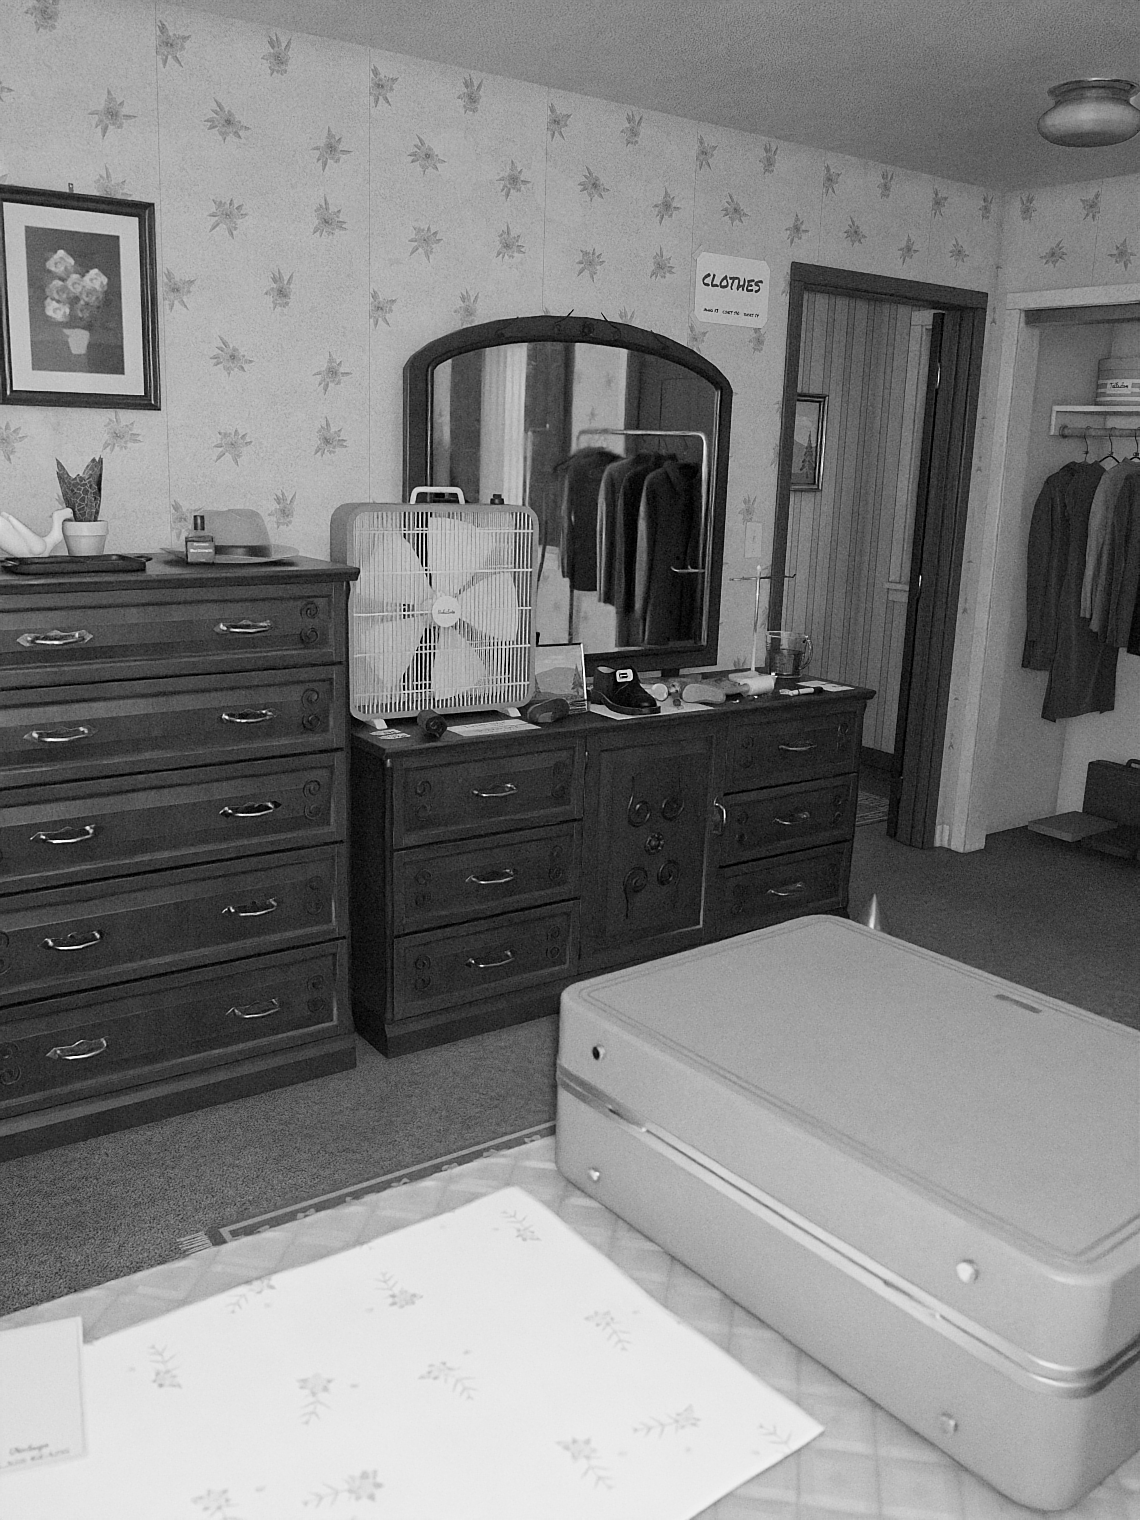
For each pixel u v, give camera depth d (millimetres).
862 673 6357
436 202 3293
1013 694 5180
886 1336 1188
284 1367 1234
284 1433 1151
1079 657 4986
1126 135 3202
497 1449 1142
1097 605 4748
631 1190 1470
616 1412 1192
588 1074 1508
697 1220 1384
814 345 5804
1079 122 3155
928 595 4858
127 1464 1107
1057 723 5406
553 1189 1558
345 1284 1361
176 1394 1192
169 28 2832
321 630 2848
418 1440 1149
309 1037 3044
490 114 3327
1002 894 4548
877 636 6251
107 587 2542
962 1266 1100
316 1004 3033
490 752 3175
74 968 2683
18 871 2575
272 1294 1340
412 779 3066
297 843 2919
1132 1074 1386
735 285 3913
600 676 3551
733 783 3687
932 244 4374
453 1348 1270
